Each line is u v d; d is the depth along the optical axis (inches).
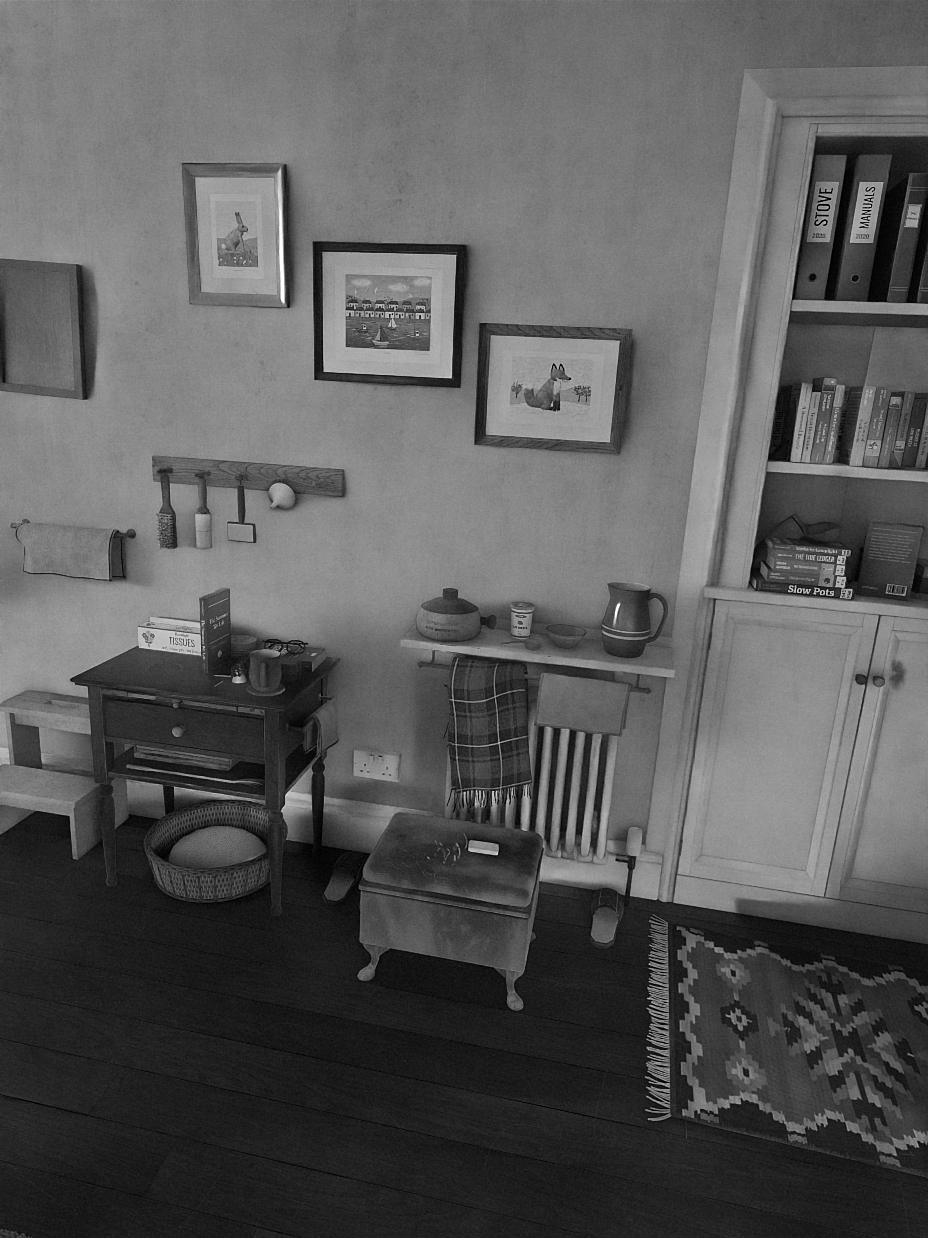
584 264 82.09
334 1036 73.89
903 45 72.35
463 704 85.01
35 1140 62.26
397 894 77.42
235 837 98.91
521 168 81.06
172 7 83.92
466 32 79.05
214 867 93.76
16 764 104.54
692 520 85.69
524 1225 57.91
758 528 96.28
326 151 84.38
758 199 76.73
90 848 100.93
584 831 92.18
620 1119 66.95
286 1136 63.76
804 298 79.66
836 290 79.35
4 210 93.00
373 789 102.10
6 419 99.59
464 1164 62.26
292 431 92.62
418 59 80.49
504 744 85.15
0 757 111.72
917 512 92.37
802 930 92.88
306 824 104.37
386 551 93.92
